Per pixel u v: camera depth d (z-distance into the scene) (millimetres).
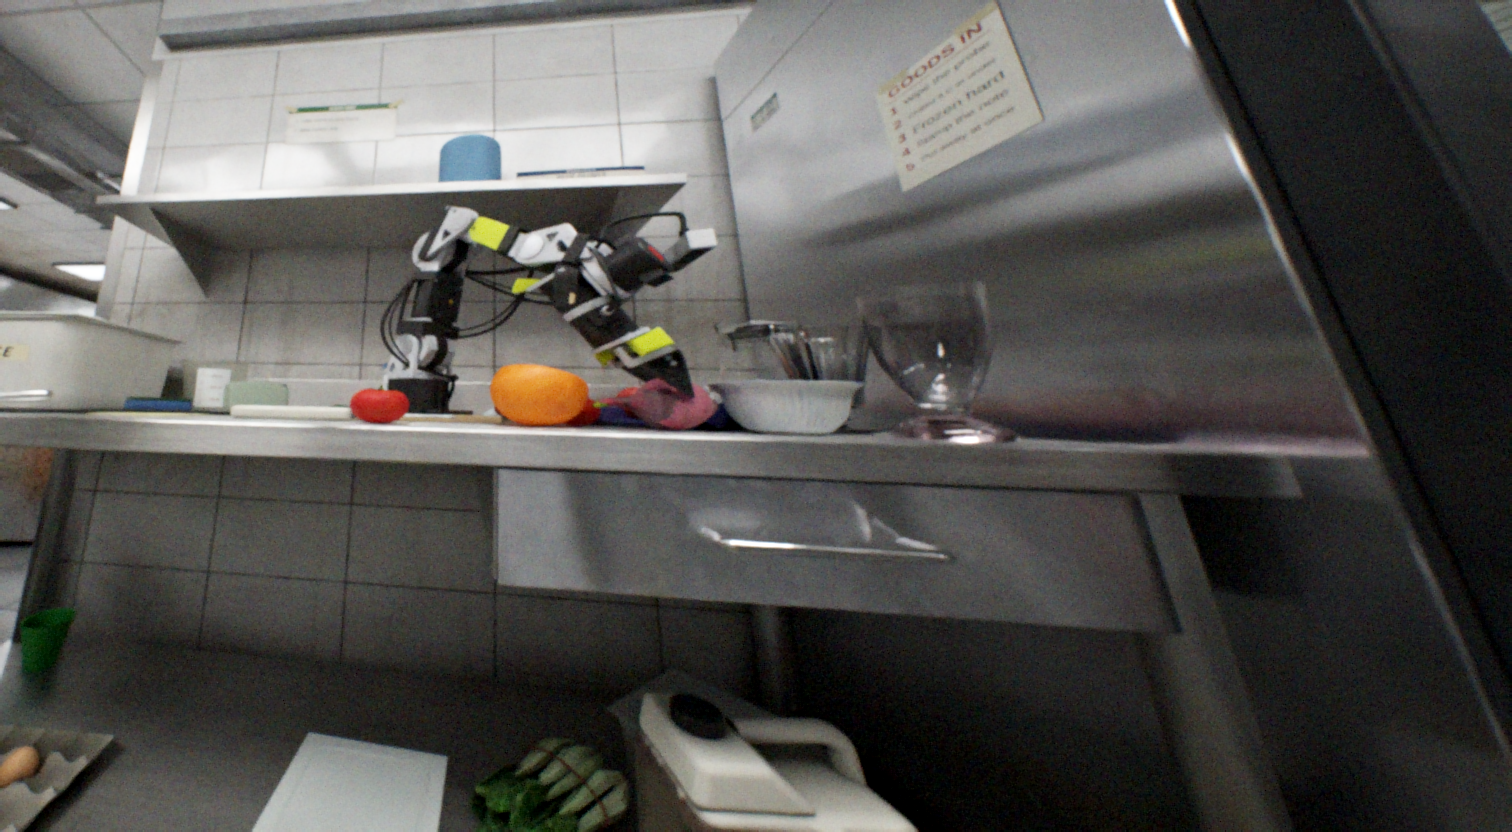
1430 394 272
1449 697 263
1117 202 400
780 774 383
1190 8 368
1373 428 288
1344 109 300
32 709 705
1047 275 447
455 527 912
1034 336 457
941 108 548
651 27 1138
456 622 870
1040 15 456
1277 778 318
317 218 926
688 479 361
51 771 570
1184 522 329
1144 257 384
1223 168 344
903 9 599
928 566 329
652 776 418
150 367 916
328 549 931
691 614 827
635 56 1124
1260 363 327
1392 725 279
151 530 985
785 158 816
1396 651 278
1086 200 420
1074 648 423
